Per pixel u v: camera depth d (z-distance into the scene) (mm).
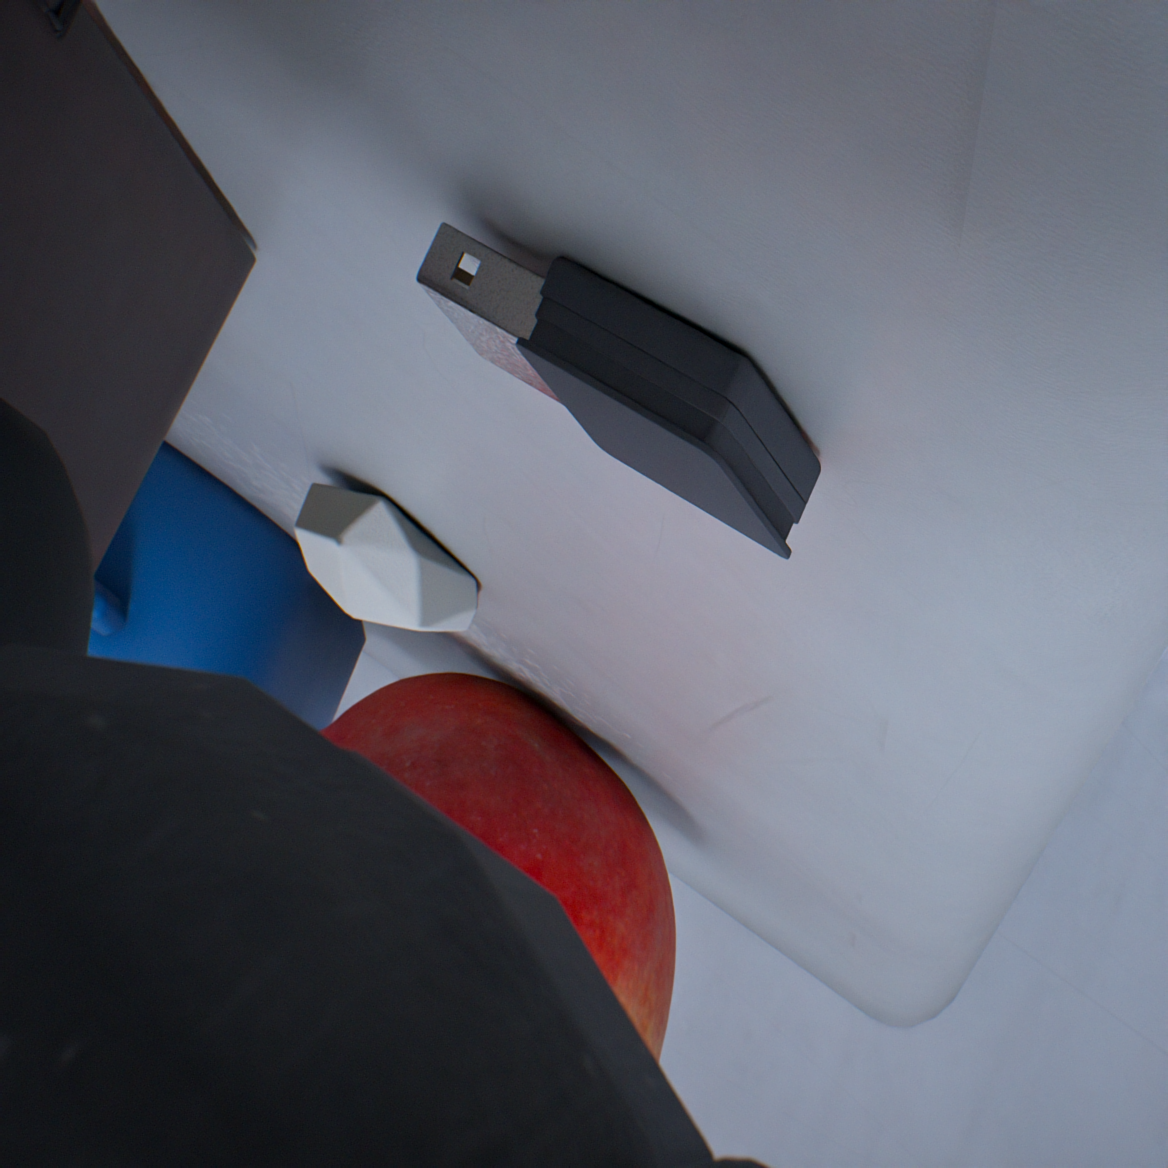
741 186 168
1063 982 641
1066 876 645
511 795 465
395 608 391
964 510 201
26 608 139
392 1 181
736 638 309
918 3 128
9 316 242
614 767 515
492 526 352
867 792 346
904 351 177
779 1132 632
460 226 223
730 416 199
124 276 260
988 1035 638
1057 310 152
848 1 133
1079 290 148
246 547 513
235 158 256
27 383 250
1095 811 649
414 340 277
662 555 293
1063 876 645
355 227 249
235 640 513
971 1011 639
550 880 462
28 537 140
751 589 278
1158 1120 635
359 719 479
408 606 391
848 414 198
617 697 422
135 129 251
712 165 168
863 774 336
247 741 51
